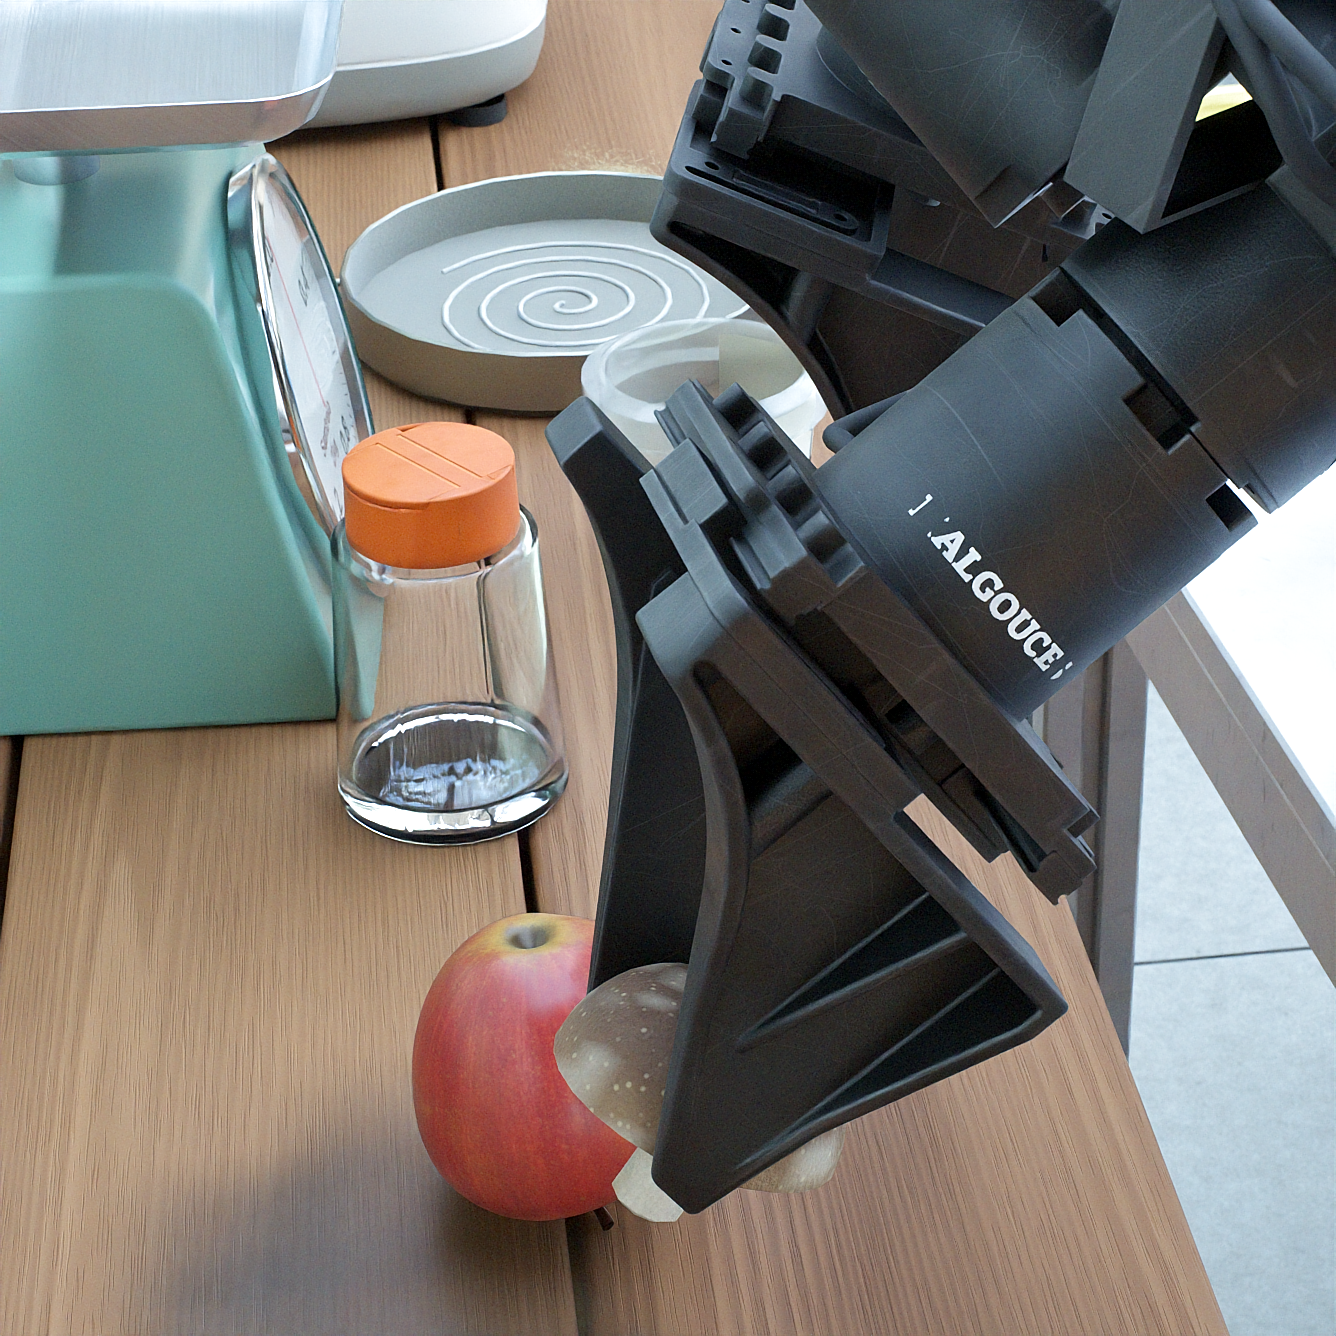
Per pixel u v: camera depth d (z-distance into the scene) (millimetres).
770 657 503
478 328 1112
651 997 588
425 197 1165
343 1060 774
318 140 1281
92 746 899
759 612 506
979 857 838
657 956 620
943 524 537
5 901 838
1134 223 520
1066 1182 727
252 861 848
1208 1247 1887
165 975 806
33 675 892
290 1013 791
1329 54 518
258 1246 716
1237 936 2148
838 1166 735
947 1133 743
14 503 865
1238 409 531
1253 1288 1856
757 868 540
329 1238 719
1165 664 1030
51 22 900
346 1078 768
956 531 536
